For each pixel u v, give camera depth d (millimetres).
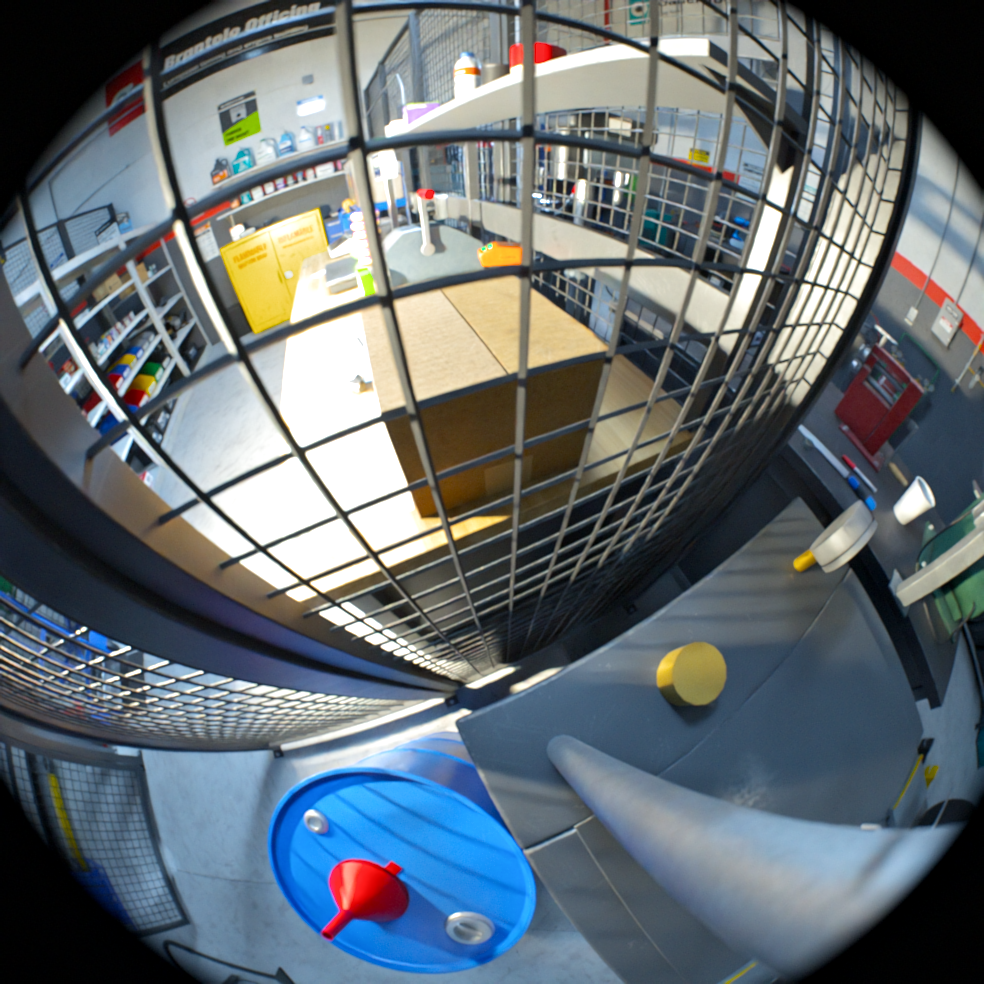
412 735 989
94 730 212
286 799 335
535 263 105
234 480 114
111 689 832
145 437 73
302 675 258
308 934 356
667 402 606
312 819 329
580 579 1161
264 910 381
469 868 304
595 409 182
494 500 480
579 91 238
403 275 912
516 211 721
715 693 265
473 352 355
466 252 933
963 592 225
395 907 230
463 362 344
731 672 308
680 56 74
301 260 2513
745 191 93
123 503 80
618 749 274
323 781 379
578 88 224
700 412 513
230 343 73
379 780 391
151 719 277
